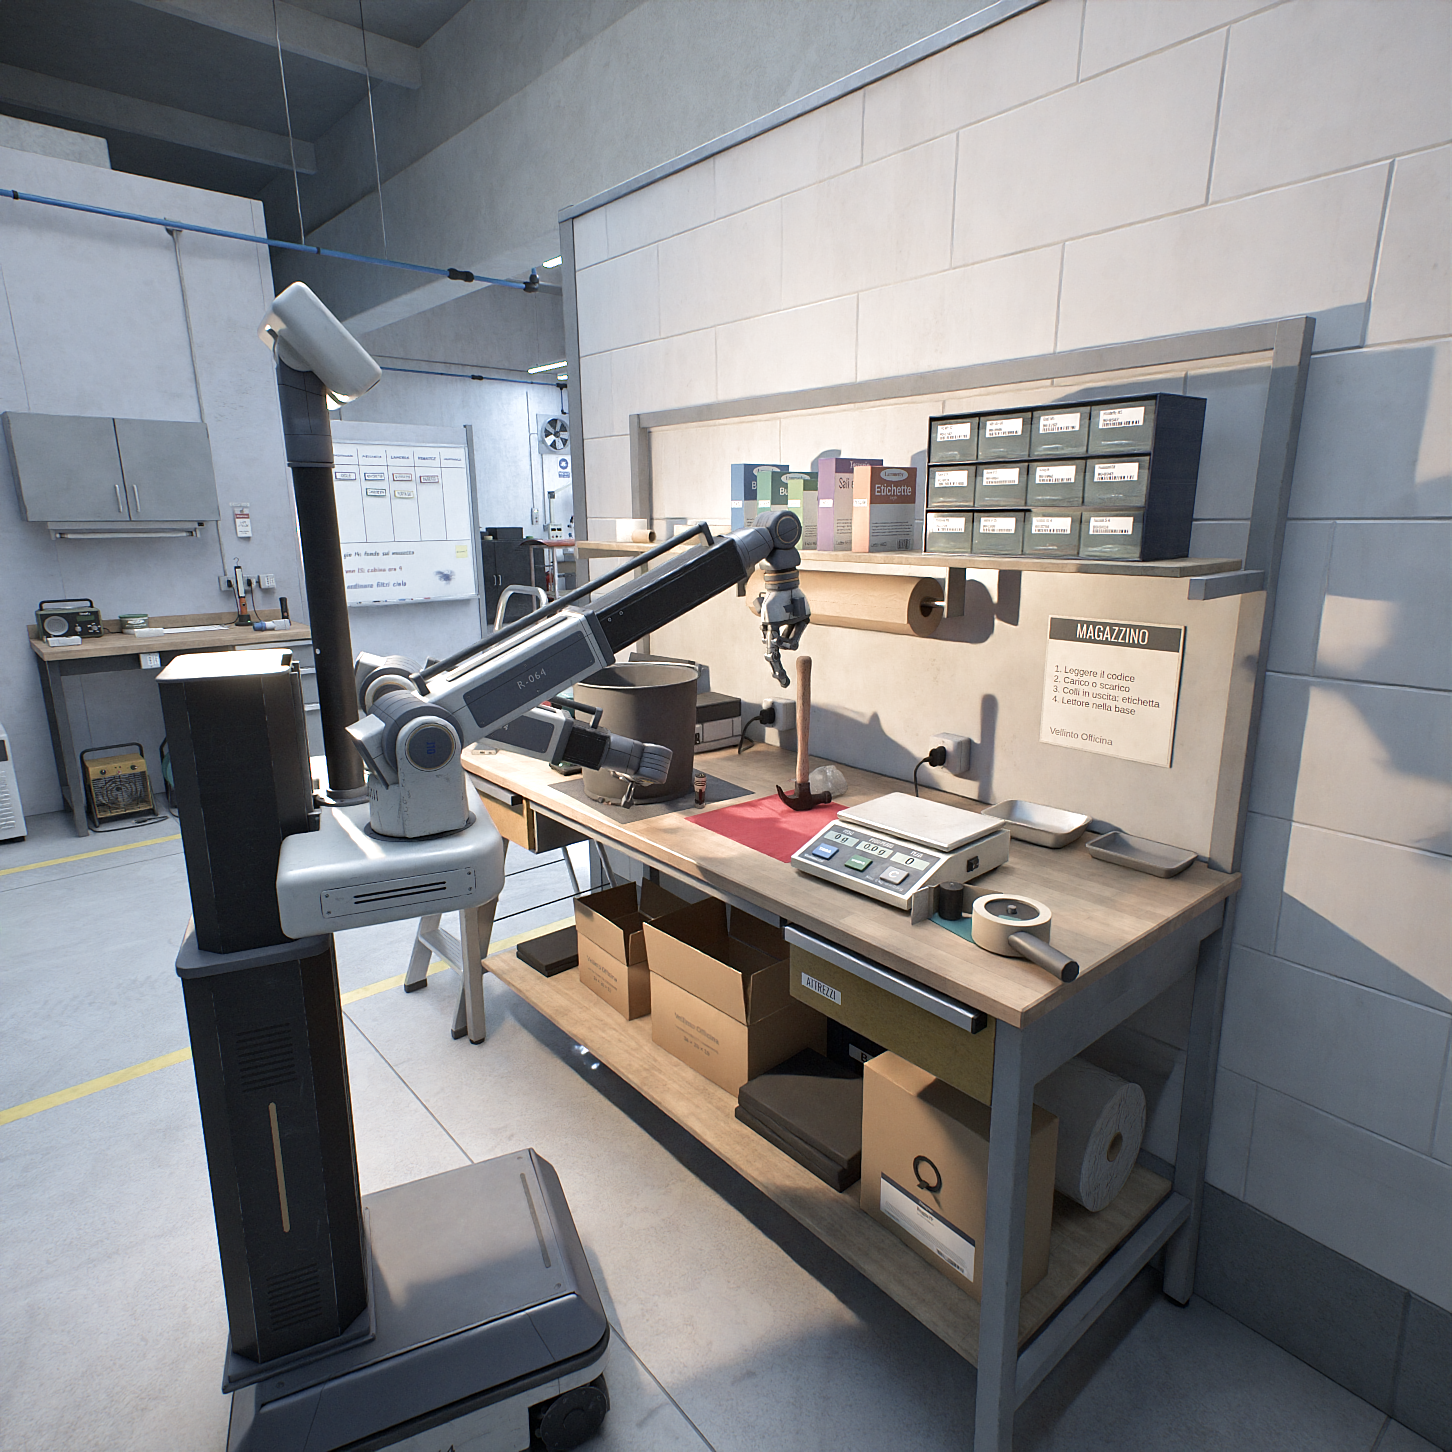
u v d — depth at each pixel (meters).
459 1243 1.647
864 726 2.236
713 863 1.673
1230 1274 1.793
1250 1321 1.779
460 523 5.593
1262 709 1.583
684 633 2.722
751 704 2.542
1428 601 1.391
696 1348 1.737
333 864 1.153
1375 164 1.366
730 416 2.404
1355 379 1.418
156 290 4.767
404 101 6.324
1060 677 1.818
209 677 1.209
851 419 2.158
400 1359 1.437
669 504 2.729
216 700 1.218
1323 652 1.502
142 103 6.880
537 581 12.757
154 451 4.641
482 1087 2.507
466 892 1.211
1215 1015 1.676
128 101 6.827
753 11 3.773
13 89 6.435
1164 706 1.672
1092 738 1.787
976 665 1.966
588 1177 2.170
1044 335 1.773
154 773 5.116
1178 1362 1.714
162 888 3.855
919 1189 1.587
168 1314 1.836
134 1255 1.980
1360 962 1.535
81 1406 1.662
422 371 11.746
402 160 6.488
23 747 4.728
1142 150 1.596
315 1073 1.353
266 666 1.281
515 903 3.659
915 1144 1.578
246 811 1.260
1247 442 1.539
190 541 5.039
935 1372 1.690
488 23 5.401
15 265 4.413
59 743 4.768
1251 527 1.502
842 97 2.046
